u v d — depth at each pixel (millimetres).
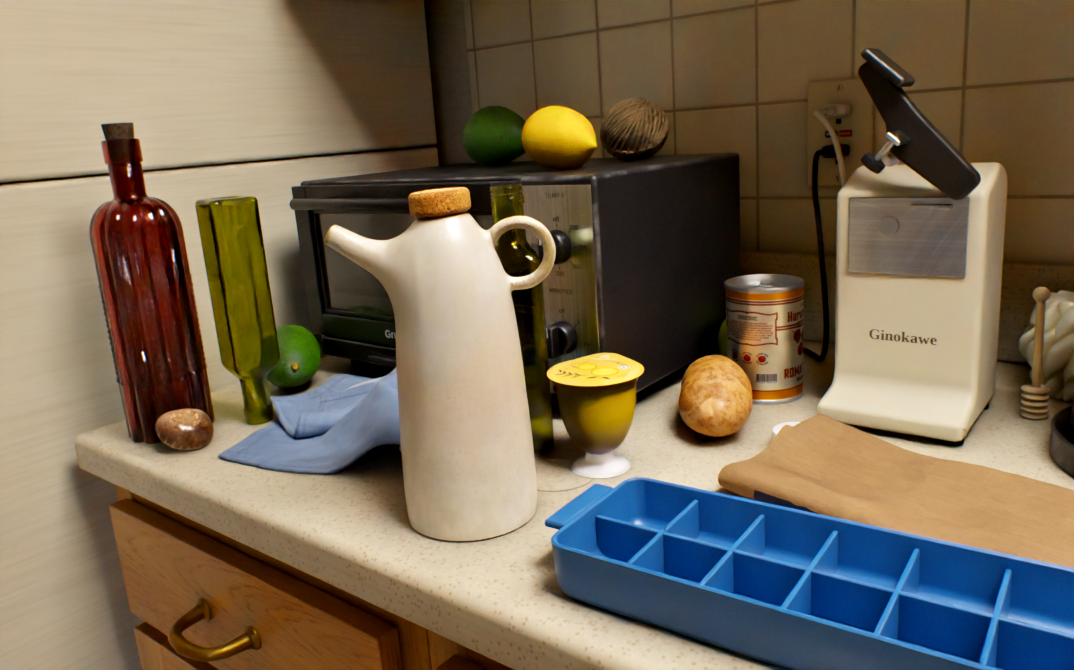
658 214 756
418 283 519
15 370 803
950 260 644
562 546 461
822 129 901
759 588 450
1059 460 591
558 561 466
